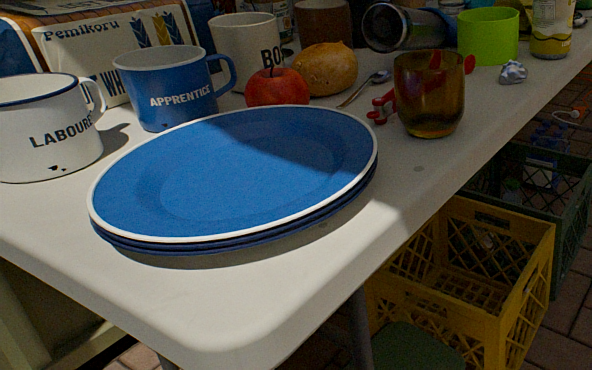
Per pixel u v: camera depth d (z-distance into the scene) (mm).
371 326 1105
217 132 498
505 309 910
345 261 368
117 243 354
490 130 560
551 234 1117
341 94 664
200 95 565
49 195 453
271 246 378
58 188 463
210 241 347
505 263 1419
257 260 364
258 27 630
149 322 326
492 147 571
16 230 410
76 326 1131
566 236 1257
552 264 1227
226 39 626
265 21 690
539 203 1696
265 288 338
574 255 1407
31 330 1040
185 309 325
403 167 482
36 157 463
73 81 500
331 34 731
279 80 550
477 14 814
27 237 401
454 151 510
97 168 494
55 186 466
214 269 357
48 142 464
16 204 442
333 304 364
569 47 778
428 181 461
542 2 741
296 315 331
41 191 459
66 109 470
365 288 1054
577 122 2282
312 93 641
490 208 1202
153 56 592
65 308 1101
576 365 1124
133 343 1233
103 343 1156
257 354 315
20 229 410
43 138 460
